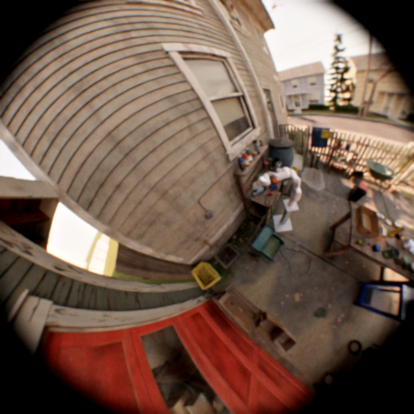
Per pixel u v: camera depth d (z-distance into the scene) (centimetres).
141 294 44.4
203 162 89.3
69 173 21.1
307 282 53.3
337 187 82.7
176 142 66.5
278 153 122.6
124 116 34.2
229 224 162.4
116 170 47.0
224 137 88.4
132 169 54.8
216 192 115.7
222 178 113.1
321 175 127.1
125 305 25.1
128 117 36.3
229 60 37.4
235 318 54.4
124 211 59.4
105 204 47.7
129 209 61.7
